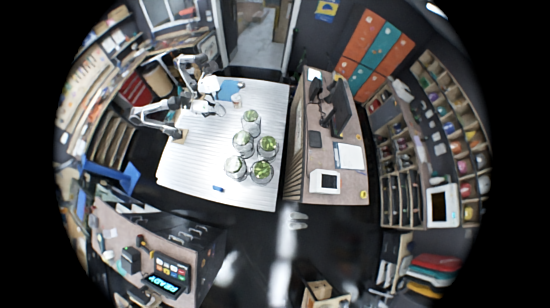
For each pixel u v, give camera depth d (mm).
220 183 822
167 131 721
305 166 877
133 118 471
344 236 1537
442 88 759
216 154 875
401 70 1624
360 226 1602
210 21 1456
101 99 922
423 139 1183
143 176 1493
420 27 686
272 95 1116
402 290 797
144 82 1585
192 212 1457
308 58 2126
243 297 1110
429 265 503
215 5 1179
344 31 1378
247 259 1335
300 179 957
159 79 1710
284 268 1331
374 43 1176
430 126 1139
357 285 1228
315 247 1463
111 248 420
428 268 515
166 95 2074
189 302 441
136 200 1261
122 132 1386
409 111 1447
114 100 1275
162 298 397
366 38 1160
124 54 1131
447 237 560
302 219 1590
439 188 752
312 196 810
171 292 353
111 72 1022
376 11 894
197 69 2048
